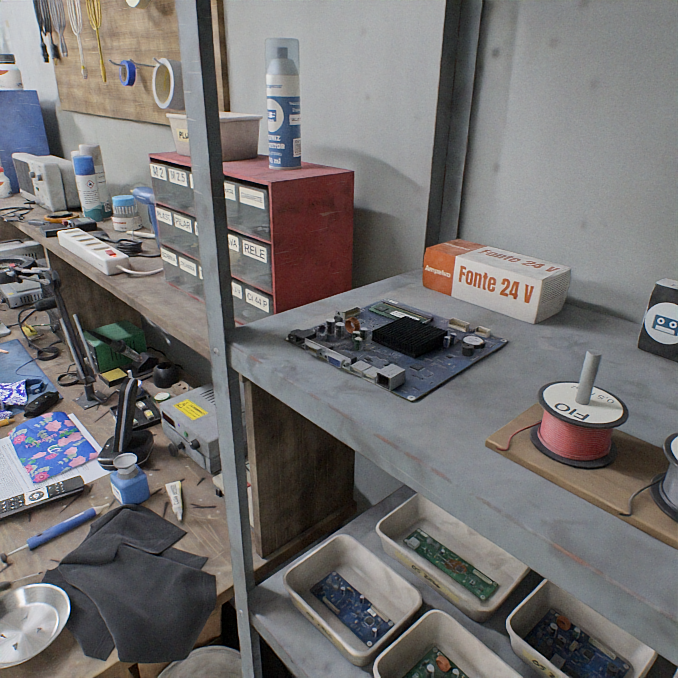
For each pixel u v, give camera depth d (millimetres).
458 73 710
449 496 381
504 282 628
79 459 1183
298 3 901
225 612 1803
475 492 365
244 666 824
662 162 575
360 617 732
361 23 817
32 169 1599
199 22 468
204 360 1587
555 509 351
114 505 1074
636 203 606
